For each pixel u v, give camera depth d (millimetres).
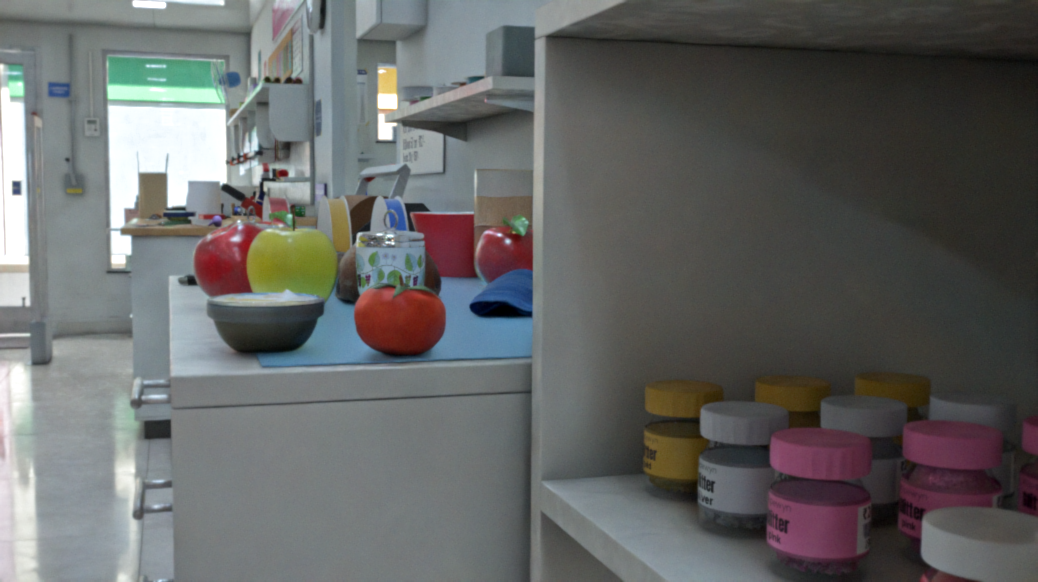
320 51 4622
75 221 8197
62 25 8067
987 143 741
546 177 651
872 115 713
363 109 8752
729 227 689
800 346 711
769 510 505
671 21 589
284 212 1364
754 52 685
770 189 696
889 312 729
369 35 2922
